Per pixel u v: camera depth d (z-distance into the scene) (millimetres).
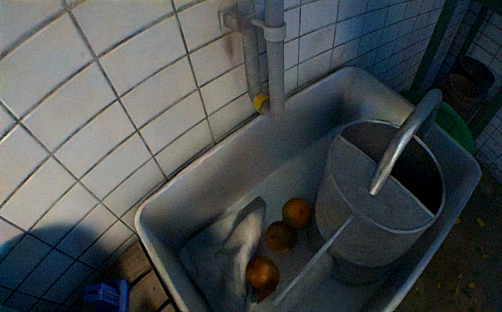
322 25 342
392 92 410
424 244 347
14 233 214
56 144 201
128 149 279
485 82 578
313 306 432
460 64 611
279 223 428
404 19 465
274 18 200
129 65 207
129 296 349
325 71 440
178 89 272
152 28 196
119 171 290
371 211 272
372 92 448
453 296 800
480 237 878
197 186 393
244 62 309
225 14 229
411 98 548
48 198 229
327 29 355
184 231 451
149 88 243
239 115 381
